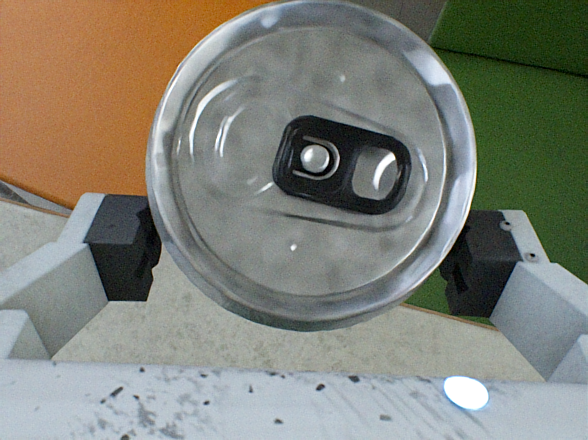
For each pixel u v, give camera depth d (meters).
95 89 0.601
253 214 0.092
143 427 0.061
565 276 0.092
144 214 0.105
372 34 0.096
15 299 0.086
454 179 0.095
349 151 0.090
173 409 0.062
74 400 0.063
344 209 0.093
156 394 0.064
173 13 0.627
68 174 0.576
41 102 0.596
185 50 0.616
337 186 0.089
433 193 0.093
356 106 0.094
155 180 0.087
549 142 0.596
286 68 0.093
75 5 0.627
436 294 0.552
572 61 0.593
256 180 0.092
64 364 0.068
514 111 0.604
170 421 0.061
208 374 0.067
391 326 0.270
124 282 0.104
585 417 0.063
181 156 0.092
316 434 0.060
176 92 0.090
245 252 0.091
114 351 0.265
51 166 0.578
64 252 0.094
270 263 0.091
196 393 0.064
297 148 0.091
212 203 0.091
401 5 1.166
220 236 0.091
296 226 0.092
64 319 0.098
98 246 0.097
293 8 0.092
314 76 0.094
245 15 0.090
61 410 0.062
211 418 0.062
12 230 0.279
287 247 0.091
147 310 0.270
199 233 0.091
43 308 0.092
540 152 0.593
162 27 0.622
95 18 0.623
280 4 0.090
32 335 0.083
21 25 0.619
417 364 0.266
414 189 0.094
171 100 0.090
